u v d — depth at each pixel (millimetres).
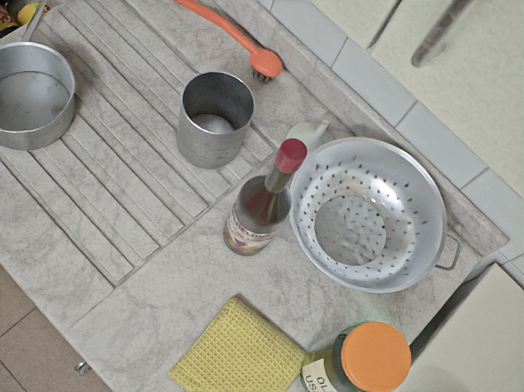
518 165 408
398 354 709
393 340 715
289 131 1015
